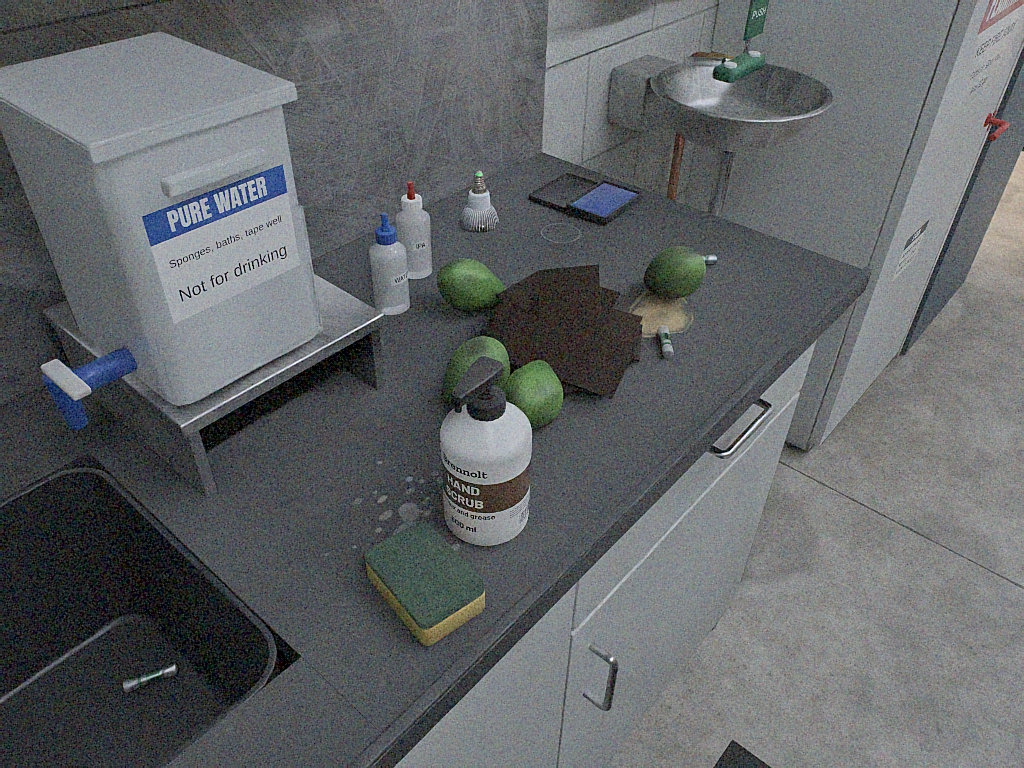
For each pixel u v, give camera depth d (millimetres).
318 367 938
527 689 890
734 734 1531
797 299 1070
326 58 1001
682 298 1064
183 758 581
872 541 1905
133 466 808
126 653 890
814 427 2049
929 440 2182
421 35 1102
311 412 876
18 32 737
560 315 947
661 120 1559
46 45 759
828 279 1110
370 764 576
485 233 1194
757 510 1425
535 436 853
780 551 1876
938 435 2199
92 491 818
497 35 1215
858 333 1843
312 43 977
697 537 1180
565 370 903
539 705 948
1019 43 1822
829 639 1696
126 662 882
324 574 710
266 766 578
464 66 1190
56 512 813
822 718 1559
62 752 804
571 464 822
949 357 2477
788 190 1788
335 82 1027
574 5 1344
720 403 901
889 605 1765
